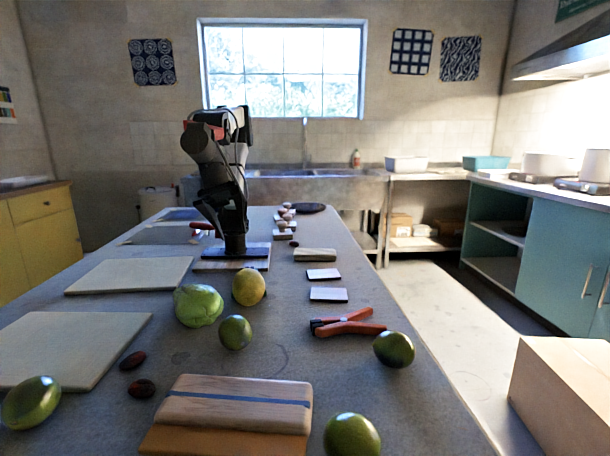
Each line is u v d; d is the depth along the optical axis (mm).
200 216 1505
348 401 437
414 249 2969
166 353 536
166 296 729
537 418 1301
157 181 3280
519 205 2833
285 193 2732
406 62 3068
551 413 1224
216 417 384
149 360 520
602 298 1580
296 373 490
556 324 1896
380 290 752
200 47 3005
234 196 644
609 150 1761
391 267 3037
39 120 3030
